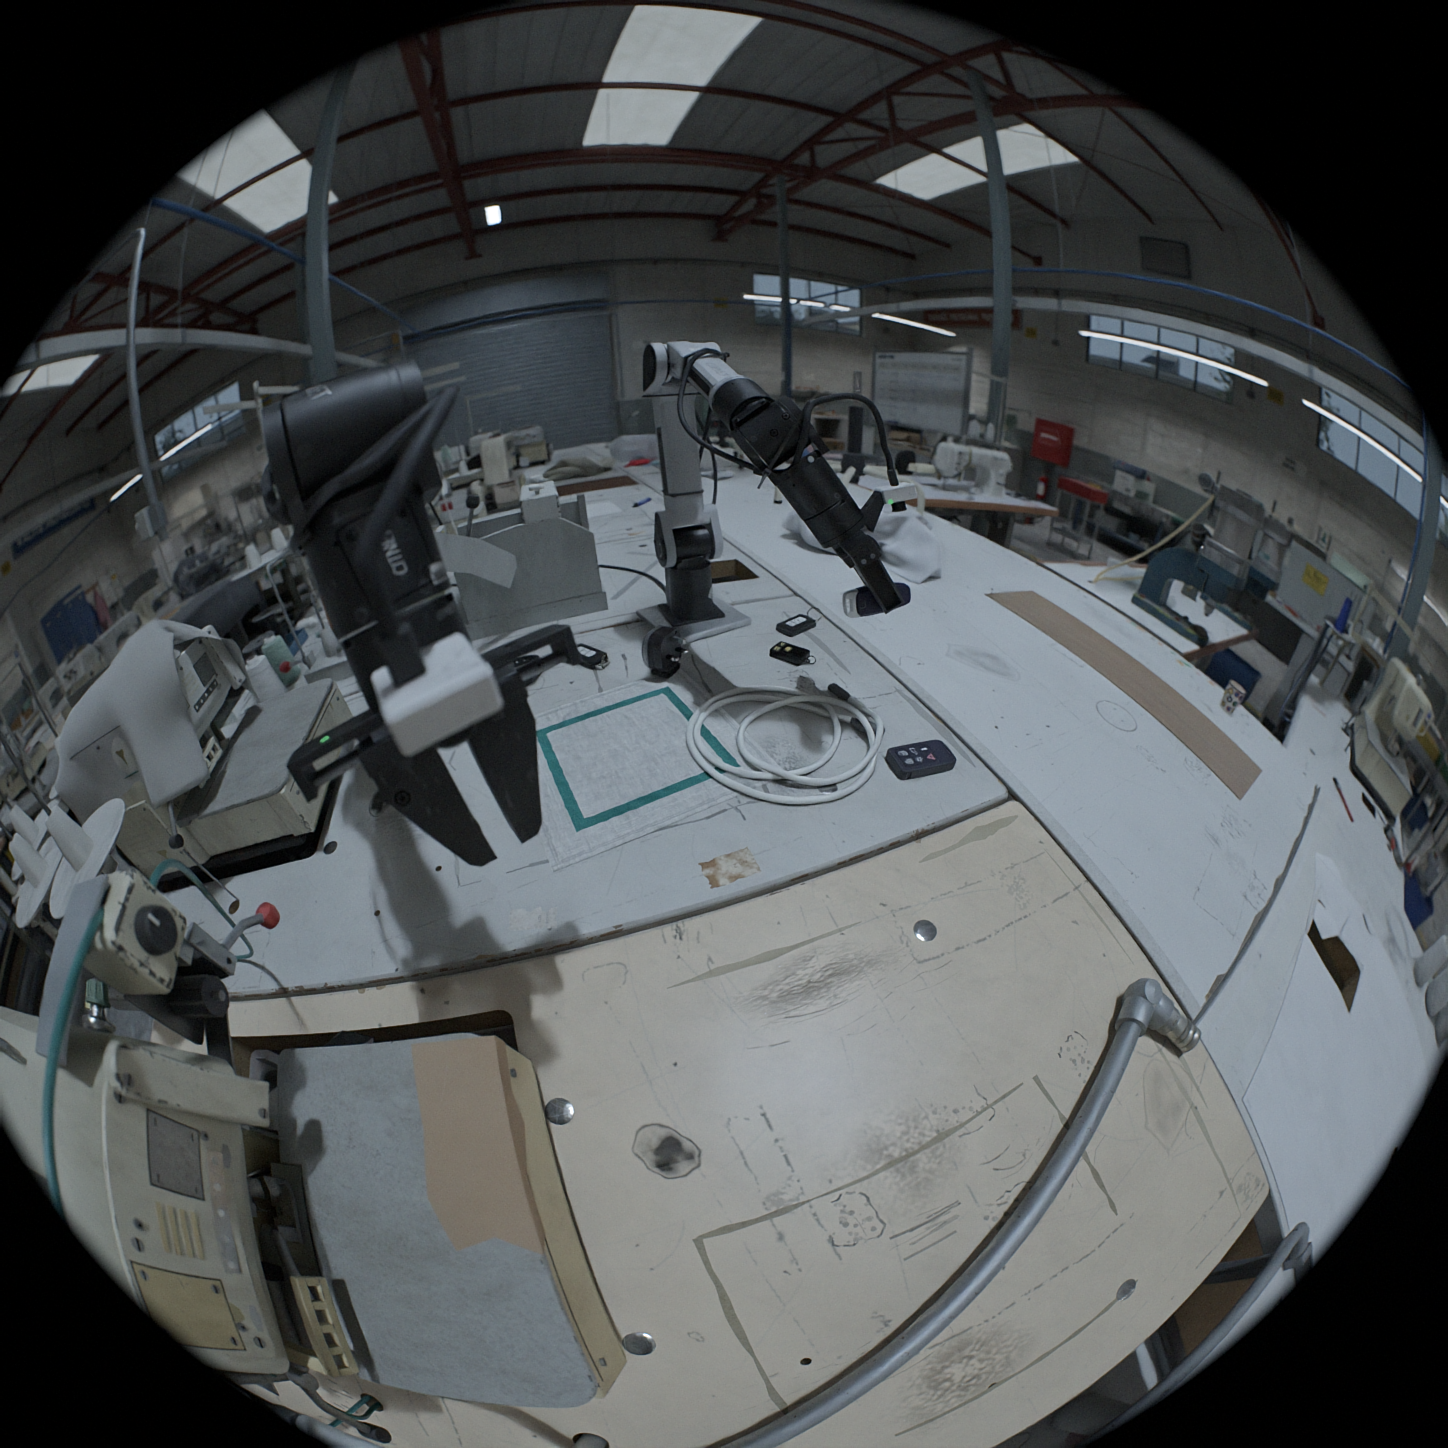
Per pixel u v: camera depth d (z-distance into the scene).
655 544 0.703
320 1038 0.298
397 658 0.126
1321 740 0.548
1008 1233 0.159
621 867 0.435
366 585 0.108
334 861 0.435
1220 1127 0.158
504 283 4.343
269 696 0.656
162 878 0.366
